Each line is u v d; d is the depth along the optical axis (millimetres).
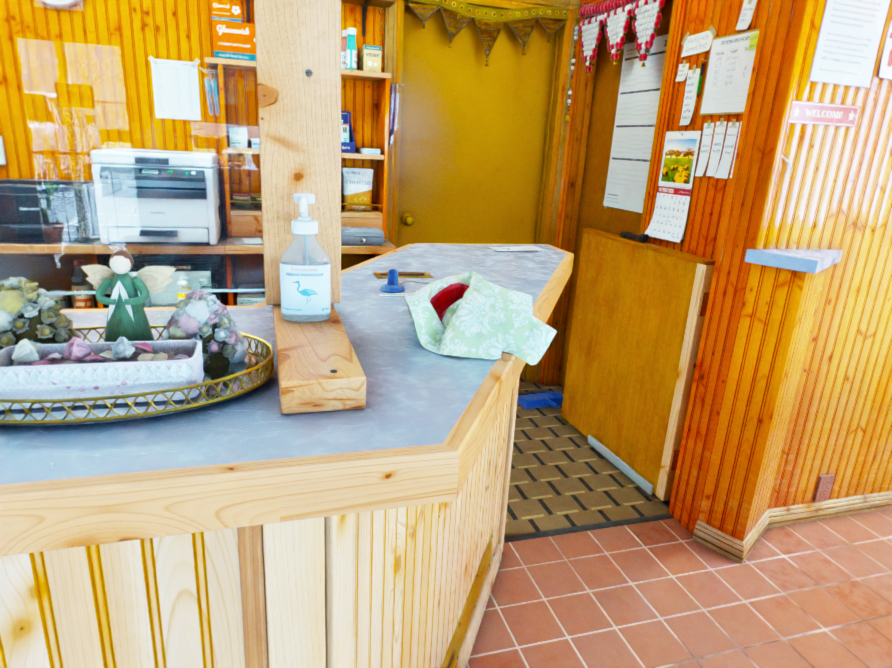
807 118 1836
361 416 633
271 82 796
